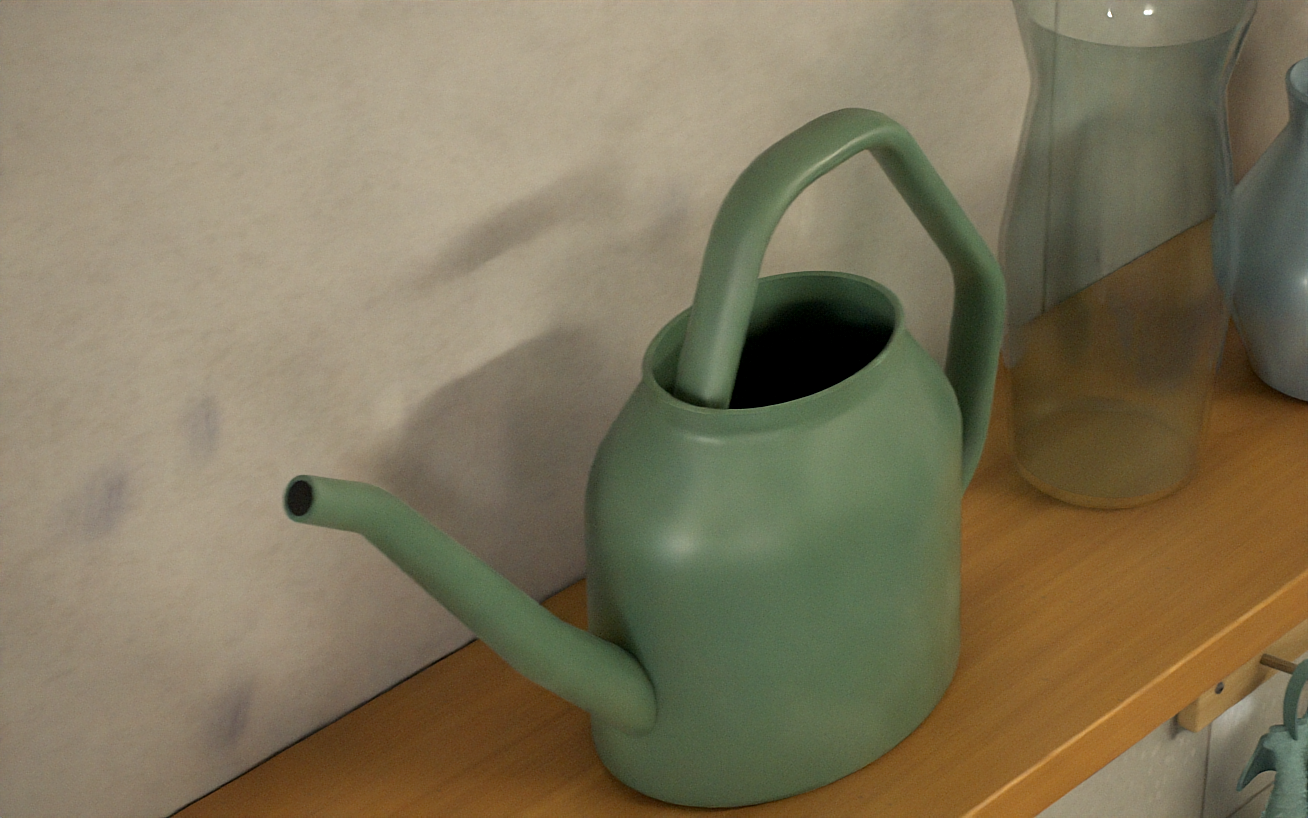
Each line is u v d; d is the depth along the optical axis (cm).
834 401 93.7
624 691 94.9
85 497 91.5
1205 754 152.6
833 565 94.5
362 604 102.6
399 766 101.3
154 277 90.0
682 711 96.3
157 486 93.5
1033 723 102.2
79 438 90.4
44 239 86.5
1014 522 112.8
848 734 98.6
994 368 105.4
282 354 95.2
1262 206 115.8
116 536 93.0
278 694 101.3
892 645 98.2
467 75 96.3
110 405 90.8
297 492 81.7
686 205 106.9
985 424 106.4
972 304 104.5
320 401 97.3
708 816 98.5
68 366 89.0
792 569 93.7
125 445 91.8
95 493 91.7
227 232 91.5
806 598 94.6
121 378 90.7
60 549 91.6
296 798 100.0
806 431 93.4
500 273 101.1
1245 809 158.6
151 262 89.7
